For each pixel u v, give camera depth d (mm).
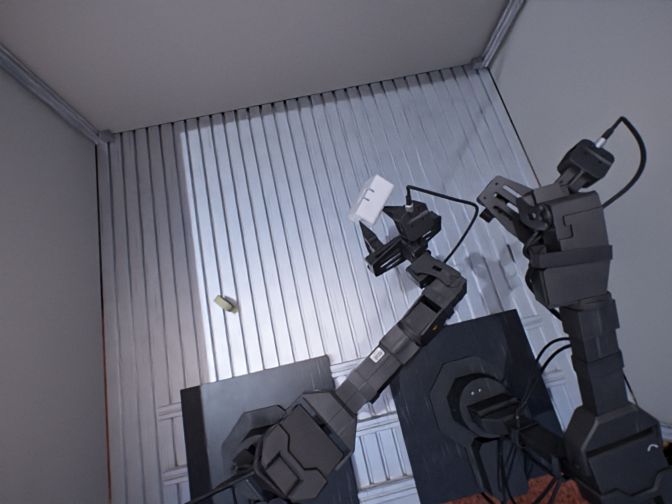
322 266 946
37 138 813
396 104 1080
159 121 1051
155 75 892
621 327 829
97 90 895
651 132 661
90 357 825
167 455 808
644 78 651
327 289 928
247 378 820
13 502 573
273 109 1092
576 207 329
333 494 752
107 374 859
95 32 753
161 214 980
